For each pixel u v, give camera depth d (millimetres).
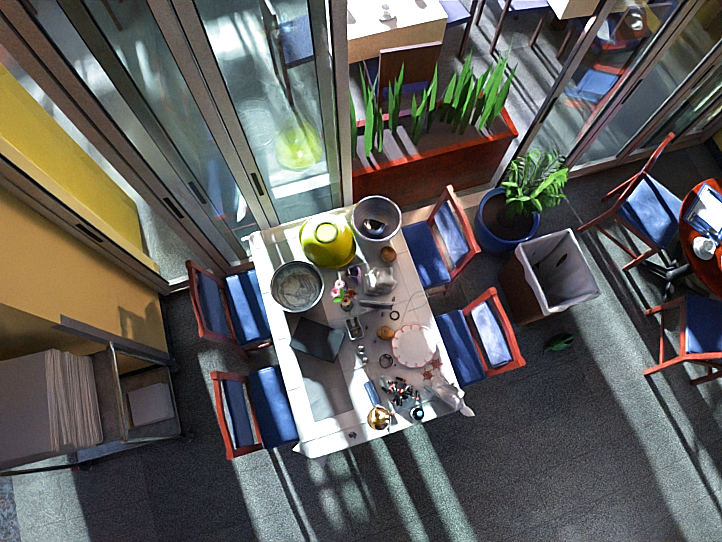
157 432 2541
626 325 3043
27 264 1604
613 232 3281
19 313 1511
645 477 2705
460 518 2624
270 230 2411
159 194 1970
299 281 2320
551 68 3801
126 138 1593
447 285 2812
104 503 2597
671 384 2907
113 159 1656
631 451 2760
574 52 1945
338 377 2167
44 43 1119
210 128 1686
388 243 2404
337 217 2275
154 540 2538
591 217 3318
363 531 2593
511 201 2553
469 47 3854
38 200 1712
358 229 2372
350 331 2238
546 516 2629
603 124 2706
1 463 1566
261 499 2641
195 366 2900
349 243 2268
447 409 2122
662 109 2770
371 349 2212
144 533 2549
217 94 1535
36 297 1607
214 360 2916
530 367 2939
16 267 1530
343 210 2459
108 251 2273
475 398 2867
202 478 2671
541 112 2359
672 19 1890
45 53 1148
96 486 2629
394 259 2327
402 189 3048
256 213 2423
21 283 1536
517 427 2809
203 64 1393
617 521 2616
